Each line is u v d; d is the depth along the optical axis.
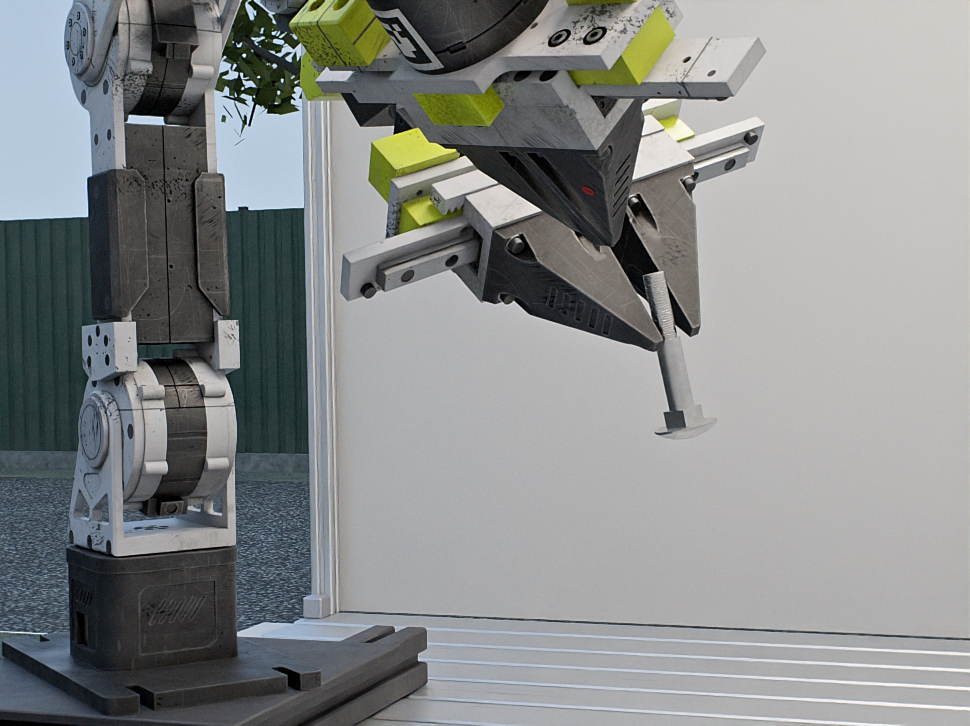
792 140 1.351
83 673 0.964
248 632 1.415
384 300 1.471
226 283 0.999
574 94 0.547
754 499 1.370
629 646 1.311
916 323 1.324
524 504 1.435
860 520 1.343
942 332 1.318
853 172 1.336
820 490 1.352
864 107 1.332
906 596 1.333
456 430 1.453
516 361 1.433
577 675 1.207
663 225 0.670
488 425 1.443
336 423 1.486
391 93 0.604
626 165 0.593
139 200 0.969
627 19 0.520
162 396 0.963
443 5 0.537
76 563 1.002
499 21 0.544
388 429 1.474
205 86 0.994
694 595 1.389
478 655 1.286
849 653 1.270
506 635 1.366
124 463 0.966
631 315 0.647
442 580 1.461
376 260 0.643
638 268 0.672
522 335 1.431
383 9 0.548
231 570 1.003
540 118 0.562
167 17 0.964
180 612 0.984
